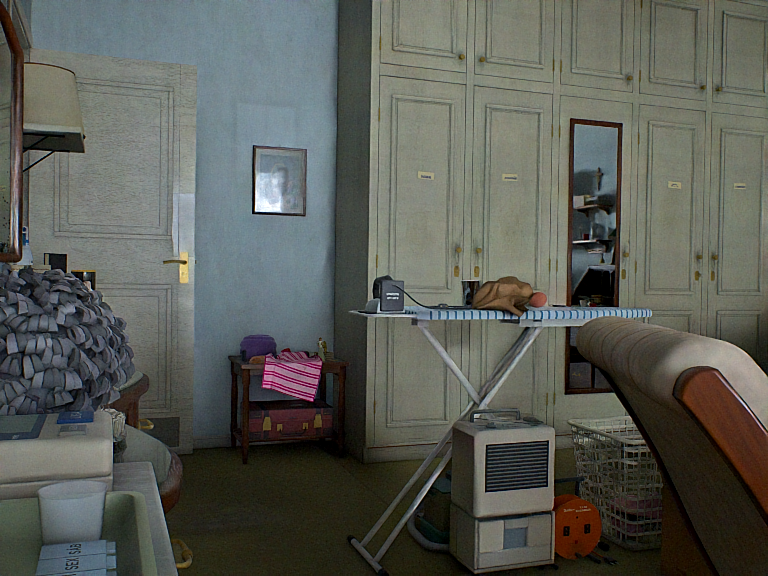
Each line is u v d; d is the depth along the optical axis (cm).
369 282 393.9
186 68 405.6
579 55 433.9
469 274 413.5
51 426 56.9
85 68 388.5
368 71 395.9
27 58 382.9
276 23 436.7
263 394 438.9
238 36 429.5
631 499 272.7
